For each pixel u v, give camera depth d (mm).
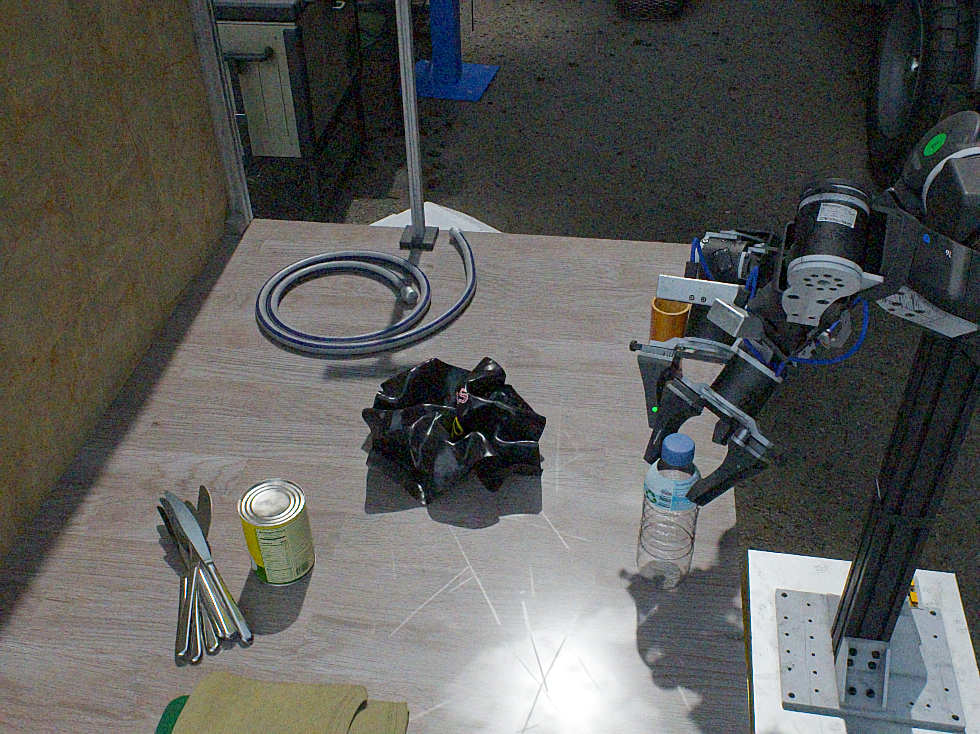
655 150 3800
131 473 1315
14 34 1145
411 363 1492
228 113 1693
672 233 3314
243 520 1112
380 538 1218
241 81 2936
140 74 1443
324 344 1503
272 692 1034
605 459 1322
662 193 3532
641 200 3494
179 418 1401
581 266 1696
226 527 1236
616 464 1314
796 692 1388
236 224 1784
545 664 1072
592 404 1411
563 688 1049
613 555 1191
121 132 1401
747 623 1538
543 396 1426
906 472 1185
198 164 1660
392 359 1500
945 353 1077
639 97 4193
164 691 1053
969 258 846
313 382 1459
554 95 4223
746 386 1025
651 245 1746
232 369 1487
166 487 1293
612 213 3425
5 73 1133
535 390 1437
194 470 1317
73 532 1234
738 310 973
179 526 1193
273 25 2823
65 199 1274
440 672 1067
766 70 4403
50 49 1217
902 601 1318
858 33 4743
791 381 2685
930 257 828
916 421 1138
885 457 1246
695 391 1084
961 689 1399
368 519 1243
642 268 1688
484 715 1025
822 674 1410
